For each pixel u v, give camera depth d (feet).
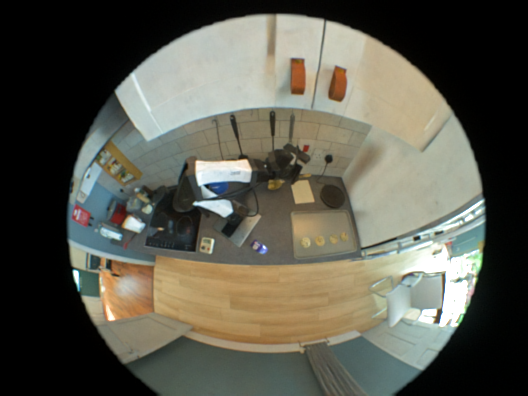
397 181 1.108
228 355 2.544
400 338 1.747
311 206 2.348
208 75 0.313
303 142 1.820
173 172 2.182
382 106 0.412
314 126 1.522
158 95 0.283
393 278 4.271
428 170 0.591
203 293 4.201
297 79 0.351
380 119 0.517
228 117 1.325
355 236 2.123
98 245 1.292
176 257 1.937
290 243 2.086
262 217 2.258
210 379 1.207
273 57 0.270
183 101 0.409
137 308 3.258
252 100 0.527
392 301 2.622
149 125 0.444
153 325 2.348
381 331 2.824
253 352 2.934
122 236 2.017
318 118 1.377
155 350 1.297
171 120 0.503
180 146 1.602
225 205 1.547
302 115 1.357
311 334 3.622
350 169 2.252
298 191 2.470
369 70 0.216
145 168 1.767
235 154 2.054
